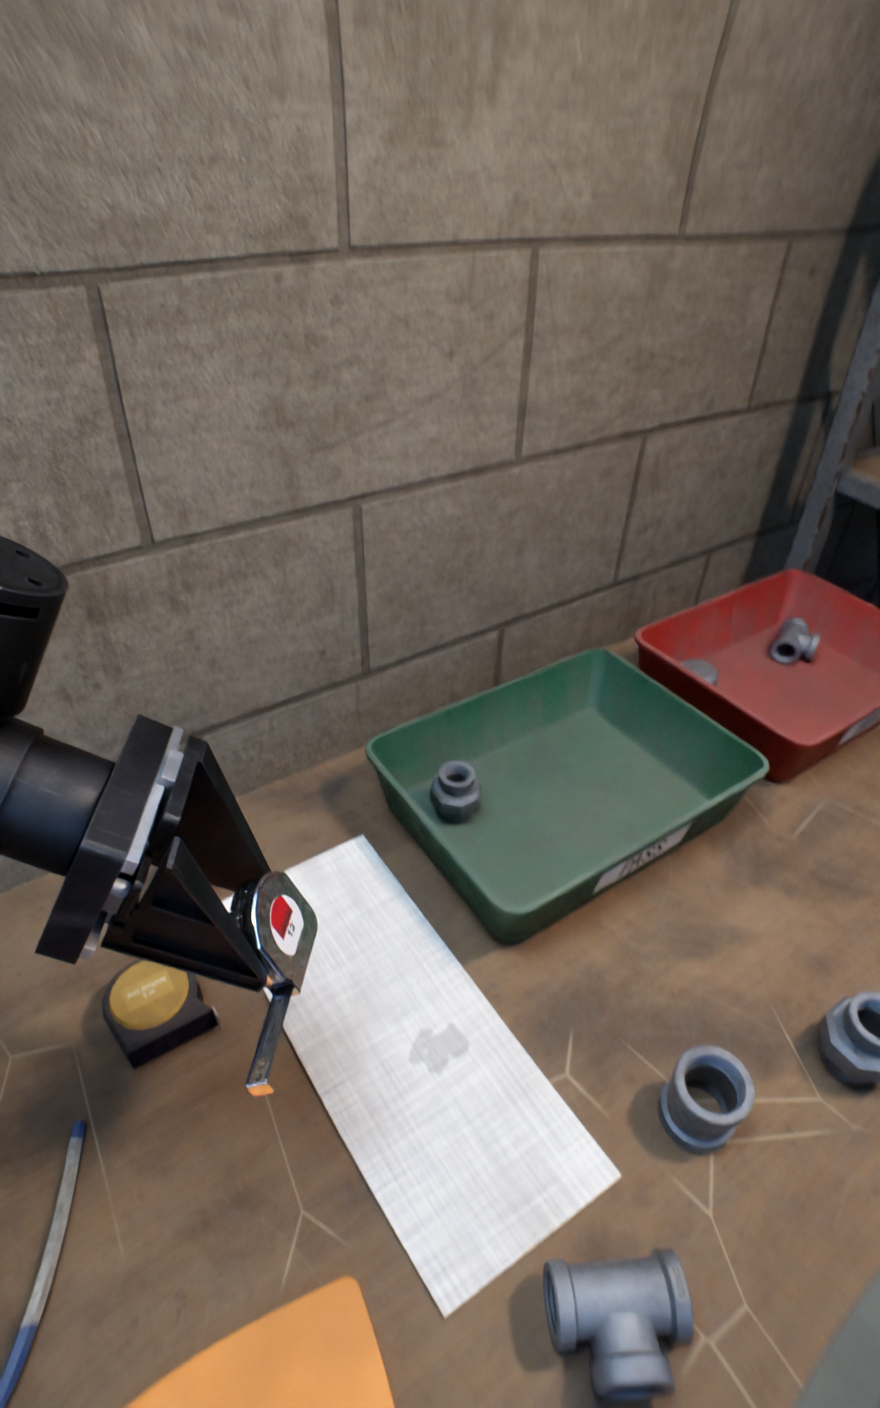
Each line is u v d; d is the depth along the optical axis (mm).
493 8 554
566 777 762
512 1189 468
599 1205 464
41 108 448
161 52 463
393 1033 547
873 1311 427
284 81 501
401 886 649
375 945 603
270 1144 488
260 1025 552
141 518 615
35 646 292
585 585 1003
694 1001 577
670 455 955
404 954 597
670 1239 449
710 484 1038
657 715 776
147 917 335
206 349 570
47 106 448
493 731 779
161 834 320
